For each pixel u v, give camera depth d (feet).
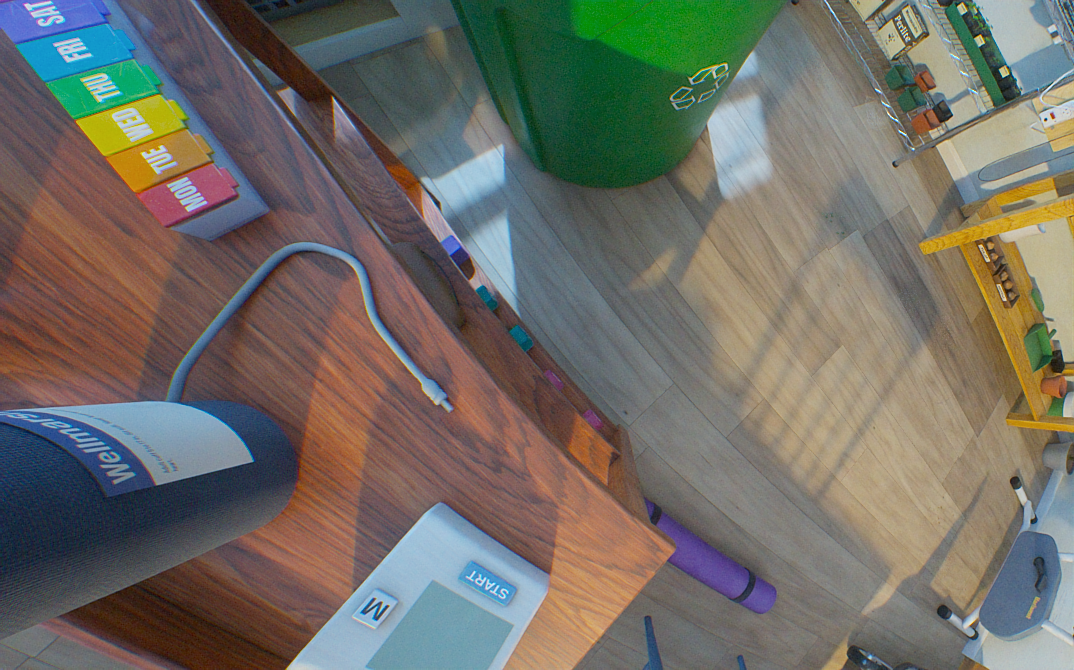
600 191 2.550
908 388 5.150
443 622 0.427
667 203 2.975
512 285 2.131
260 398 0.289
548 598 0.698
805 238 4.018
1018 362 5.877
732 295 3.475
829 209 4.223
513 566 0.606
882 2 3.576
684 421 3.169
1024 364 6.028
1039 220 3.875
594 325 2.614
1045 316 6.826
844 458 4.423
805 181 3.983
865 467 4.644
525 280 2.200
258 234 0.272
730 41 1.499
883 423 4.843
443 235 1.533
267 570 0.271
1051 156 4.656
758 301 3.666
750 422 3.624
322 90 0.599
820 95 4.051
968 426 6.137
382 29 1.079
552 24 0.900
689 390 3.204
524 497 0.689
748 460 3.604
